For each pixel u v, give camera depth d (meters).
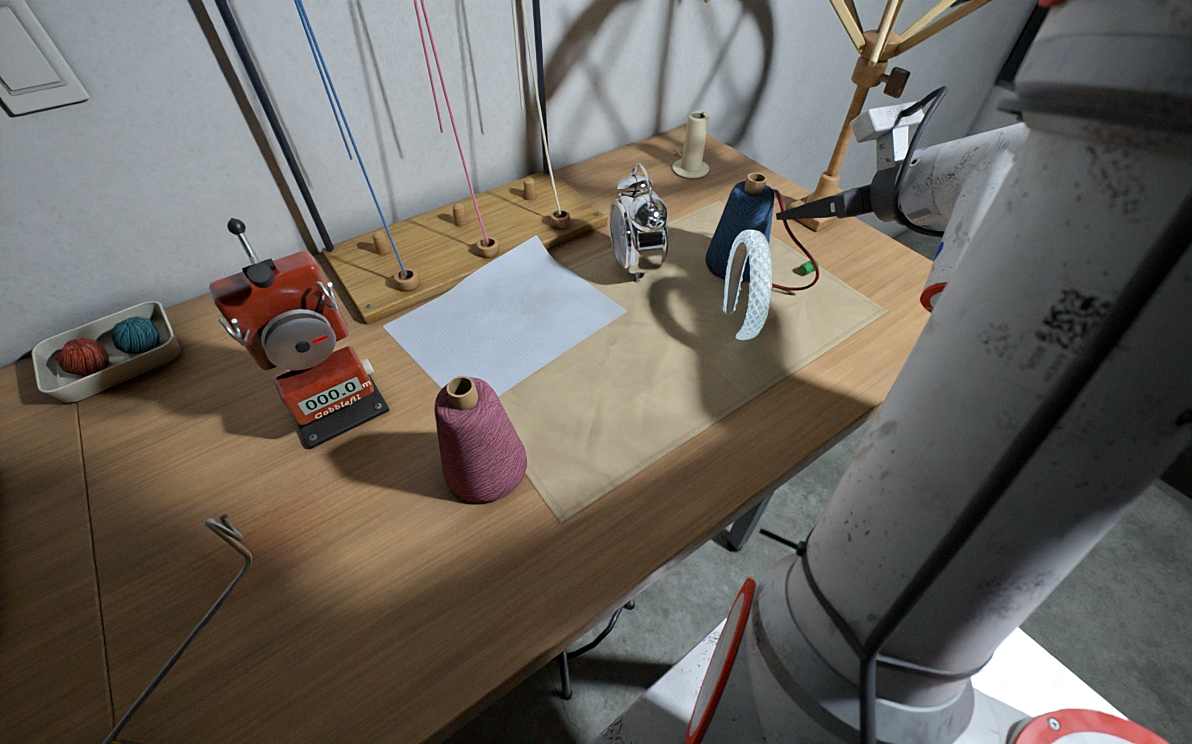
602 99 1.021
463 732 1.181
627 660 1.274
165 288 0.786
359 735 0.459
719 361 0.732
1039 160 0.178
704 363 0.730
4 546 0.564
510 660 0.496
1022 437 0.166
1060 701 0.477
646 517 0.587
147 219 0.720
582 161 1.076
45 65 0.570
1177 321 0.157
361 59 0.748
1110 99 0.150
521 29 0.850
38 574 0.545
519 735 1.178
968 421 0.199
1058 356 0.175
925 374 0.216
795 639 0.280
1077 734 0.284
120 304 0.765
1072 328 0.171
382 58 0.762
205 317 0.786
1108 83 0.149
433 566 0.552
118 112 0.637
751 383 0.708
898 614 0.218
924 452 0.215
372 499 0.600
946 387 0.206
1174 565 1.423
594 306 0.800
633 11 0.944
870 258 0.879
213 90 0.675
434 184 0.930
